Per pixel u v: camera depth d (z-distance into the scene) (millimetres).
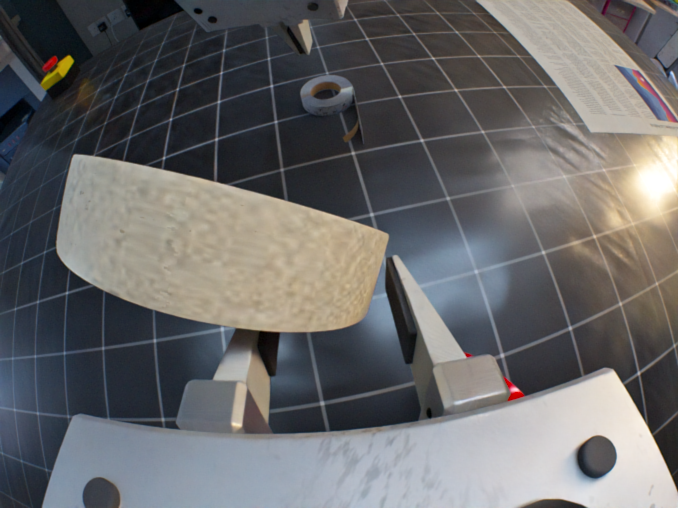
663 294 191
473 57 320
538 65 313
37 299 253
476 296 216
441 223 240
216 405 51
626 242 215
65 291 252
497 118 278
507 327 205
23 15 632
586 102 284
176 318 231
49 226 291
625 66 319
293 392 203
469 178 253
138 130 328
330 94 307
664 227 214
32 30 732
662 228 214
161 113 333
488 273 221
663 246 207
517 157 258
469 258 227
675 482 116
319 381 205
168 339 225
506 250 226
